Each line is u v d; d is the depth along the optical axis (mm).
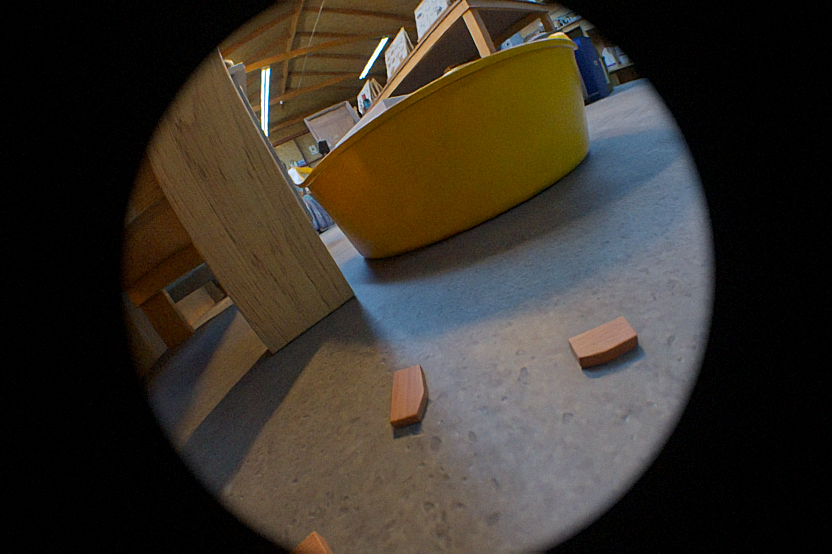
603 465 50
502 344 102
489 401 82
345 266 417
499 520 51
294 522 71
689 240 93
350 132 1381
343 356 156
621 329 74
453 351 112
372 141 223
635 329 76
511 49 186
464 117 206
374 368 129
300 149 6096
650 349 67
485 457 67
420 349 125
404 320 159
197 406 196
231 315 615
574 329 90
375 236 295
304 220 222
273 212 209
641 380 62
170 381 332
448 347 116
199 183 179
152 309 663
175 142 166
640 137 262
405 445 82
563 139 237
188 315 1138
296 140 6109
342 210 298
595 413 62
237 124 189
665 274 87
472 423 78
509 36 2093
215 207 186
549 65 209
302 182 304
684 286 77
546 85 212
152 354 678
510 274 146
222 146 185
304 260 224
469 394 88
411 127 211
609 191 177
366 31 4221
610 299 92
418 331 140
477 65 186
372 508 67
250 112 880
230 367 246
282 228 213
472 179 230
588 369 74
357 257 436
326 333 202
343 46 4483
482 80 195
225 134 185
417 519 59
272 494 85
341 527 65
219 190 187
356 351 154
